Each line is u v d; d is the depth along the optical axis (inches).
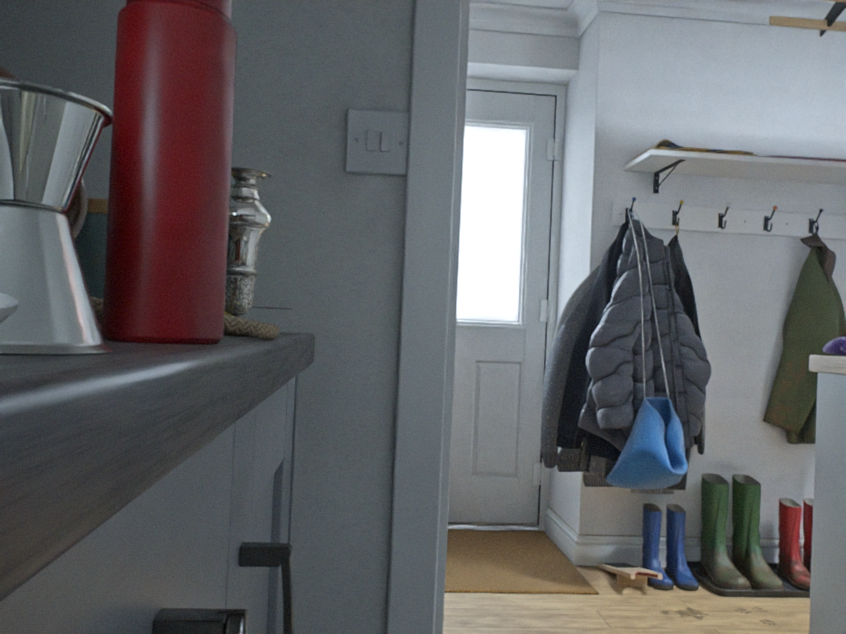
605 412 105.30
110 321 13.25
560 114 138.12
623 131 119.69
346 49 39.68
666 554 114.81
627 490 119.04
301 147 39.41
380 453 39.58
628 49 119.93
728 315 120.86
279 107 39.33
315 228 39.42
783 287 121.74
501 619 94.40
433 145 39.39
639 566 118.36
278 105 39.33
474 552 121.43
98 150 38.49
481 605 98.91
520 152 137.93
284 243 39.27
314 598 39.18
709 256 120.70
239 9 39.21
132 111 13.16
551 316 136.83
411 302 39.19
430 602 39.08
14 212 8.52
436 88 39.44
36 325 8.32
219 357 11.92
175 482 12.58
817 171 114.20
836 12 94.54
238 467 19.31
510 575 110.73
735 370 120.85
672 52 120.57
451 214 39.45
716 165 113.20
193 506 14.08
